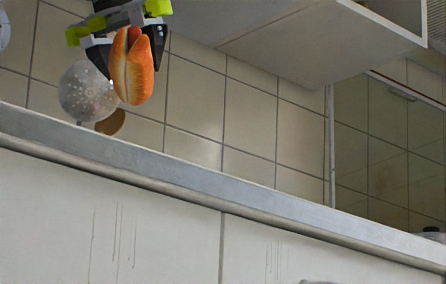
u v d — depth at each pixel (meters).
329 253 1.371
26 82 1.769
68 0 1.867
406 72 2.586
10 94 1.741
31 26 1.798
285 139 2.216
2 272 1.017
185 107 2.025
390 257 1.459
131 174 1.135
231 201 1.236
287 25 1.998
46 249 1.058
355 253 1.410
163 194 1.197
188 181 1.190
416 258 1.477
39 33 1.808
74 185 1.099
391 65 2.546
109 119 1.748
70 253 1.079
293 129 2.240
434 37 2.484
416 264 1.496
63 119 1.810
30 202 1.055
